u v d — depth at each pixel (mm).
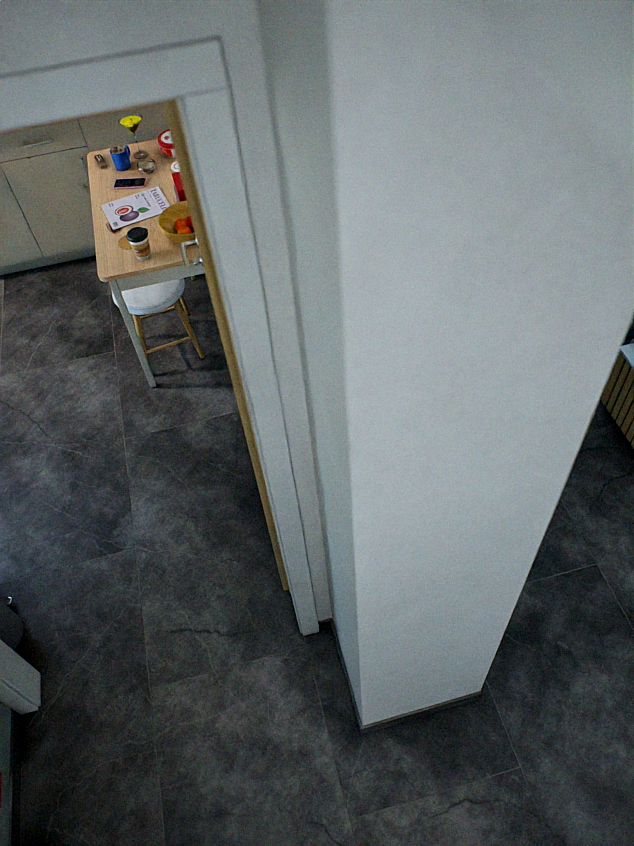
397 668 1975
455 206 760
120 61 922
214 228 1156
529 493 1340
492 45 629
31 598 2811
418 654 1927
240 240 1188
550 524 2863
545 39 267
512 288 884
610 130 241
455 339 932
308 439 1703
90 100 950
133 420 3348
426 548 1412
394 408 1017
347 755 2376
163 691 2549
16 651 2678
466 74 645
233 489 3069
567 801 2249
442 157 707
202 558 2871
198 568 2844
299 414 1618
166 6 898
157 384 3482
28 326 3805
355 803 2285
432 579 1544
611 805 2234
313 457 1742
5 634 2605
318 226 866
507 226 801
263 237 1212
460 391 1026
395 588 1530
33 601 2802
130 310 3200
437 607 1685
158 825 2283
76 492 3113
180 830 2270
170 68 944
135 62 927
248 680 2553
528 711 2425
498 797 2269
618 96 232
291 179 992
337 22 580
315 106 712
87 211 3848
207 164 1065
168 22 913
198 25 925
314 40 646
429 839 2209
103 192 3232
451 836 2211
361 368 929
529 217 799
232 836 2250
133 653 2644
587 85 248
